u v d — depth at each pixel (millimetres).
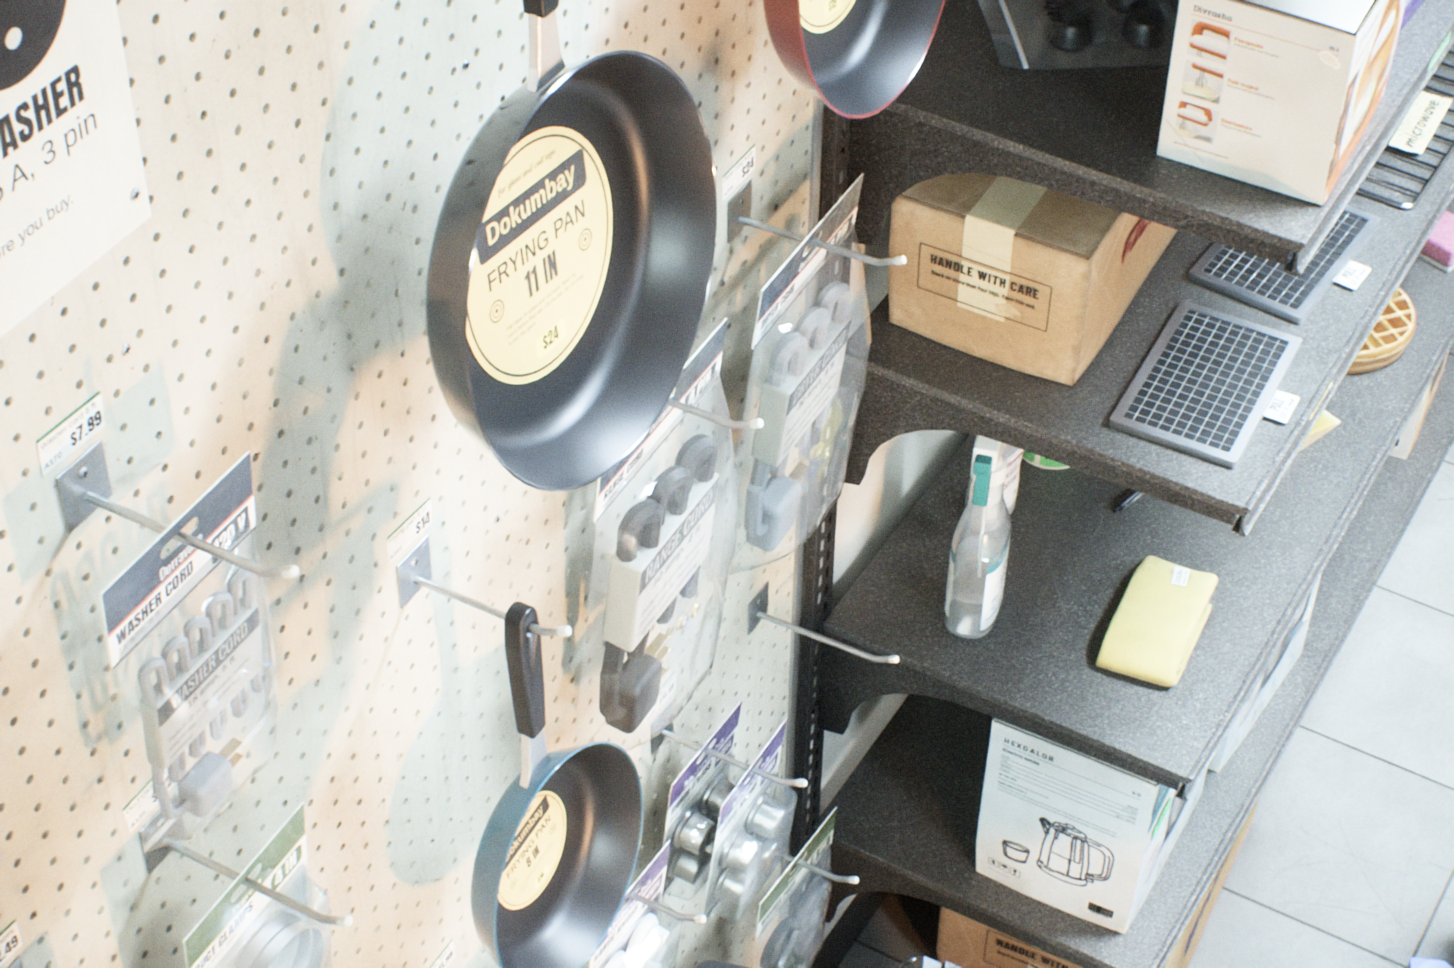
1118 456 2273
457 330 1459
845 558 2691
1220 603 2656
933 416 2368
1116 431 2298
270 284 1483
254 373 1503
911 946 3279
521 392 1606
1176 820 2797
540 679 1782
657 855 2191
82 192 1292
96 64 1264
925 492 2776
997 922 2789
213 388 1473
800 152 2118
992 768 2684
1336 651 3111
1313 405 2328
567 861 1974
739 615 2391
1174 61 2041
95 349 1354
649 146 1648
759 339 2007
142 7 1283
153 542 1345
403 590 1768
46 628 1406
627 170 1652
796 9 1701
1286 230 2035
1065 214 2276
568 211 1602
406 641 1804
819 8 1813
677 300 1687
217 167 1393
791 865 2538
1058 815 2676
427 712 1875
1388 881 3365
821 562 2626
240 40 1369
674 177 1662
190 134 1360
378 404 1647
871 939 3287
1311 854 3398
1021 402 2325
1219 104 2046
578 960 1952
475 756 1978
